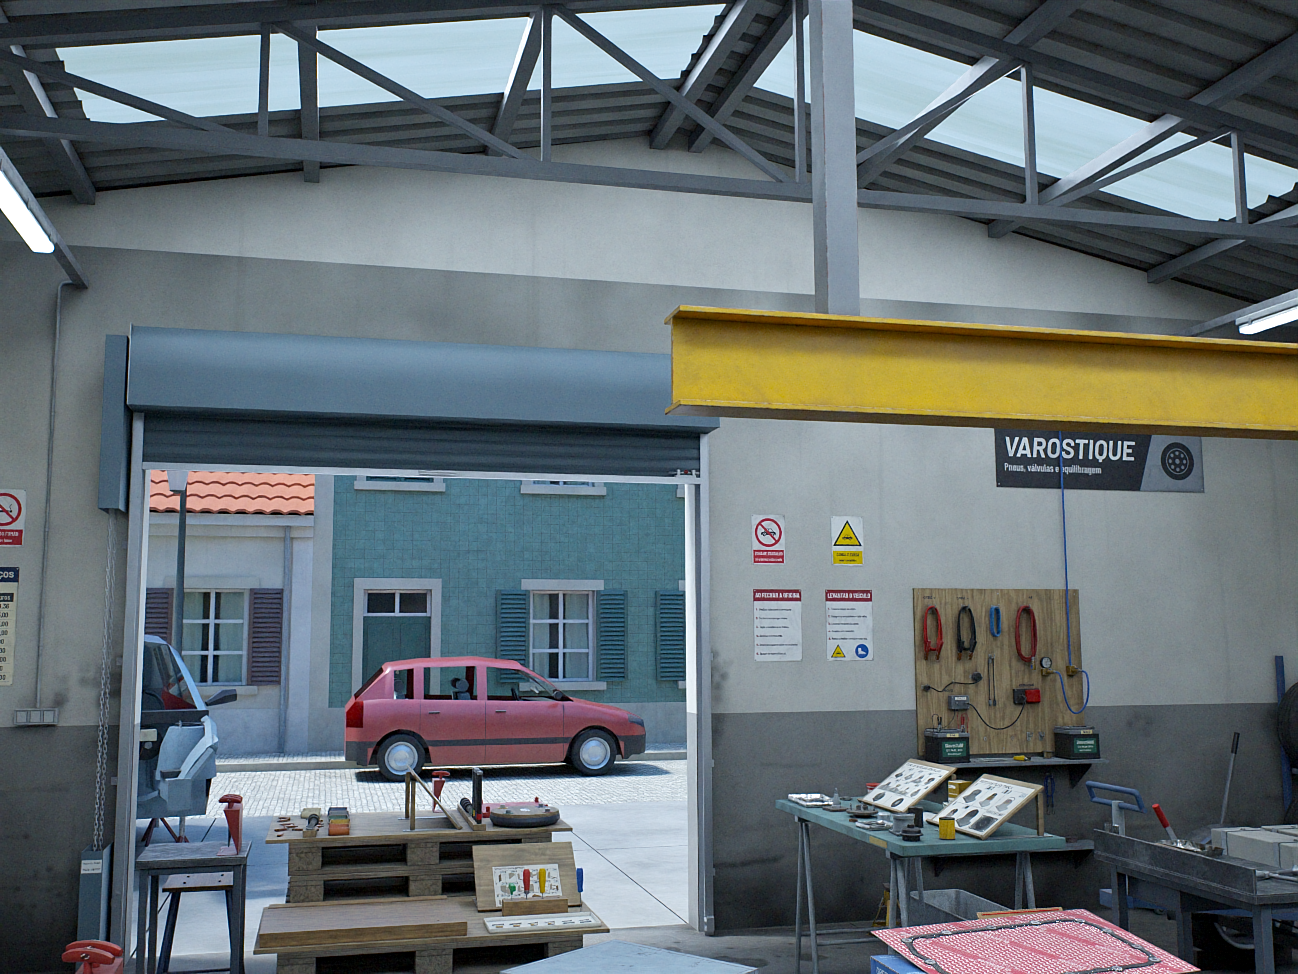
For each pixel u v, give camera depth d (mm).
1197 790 7799
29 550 6335
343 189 6936
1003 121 6622
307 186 6890
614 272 7264
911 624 7460
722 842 7028
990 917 2450
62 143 5793
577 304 7187
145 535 6569
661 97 6863
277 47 5509
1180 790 7770
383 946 4873
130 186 6697
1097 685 7715
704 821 6910
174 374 6278
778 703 7202
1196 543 8004
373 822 6081
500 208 7142
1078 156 6918
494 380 6671
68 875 6206
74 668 6322
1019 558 7686
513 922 5190
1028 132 5695
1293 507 8216
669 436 7134
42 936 6146
